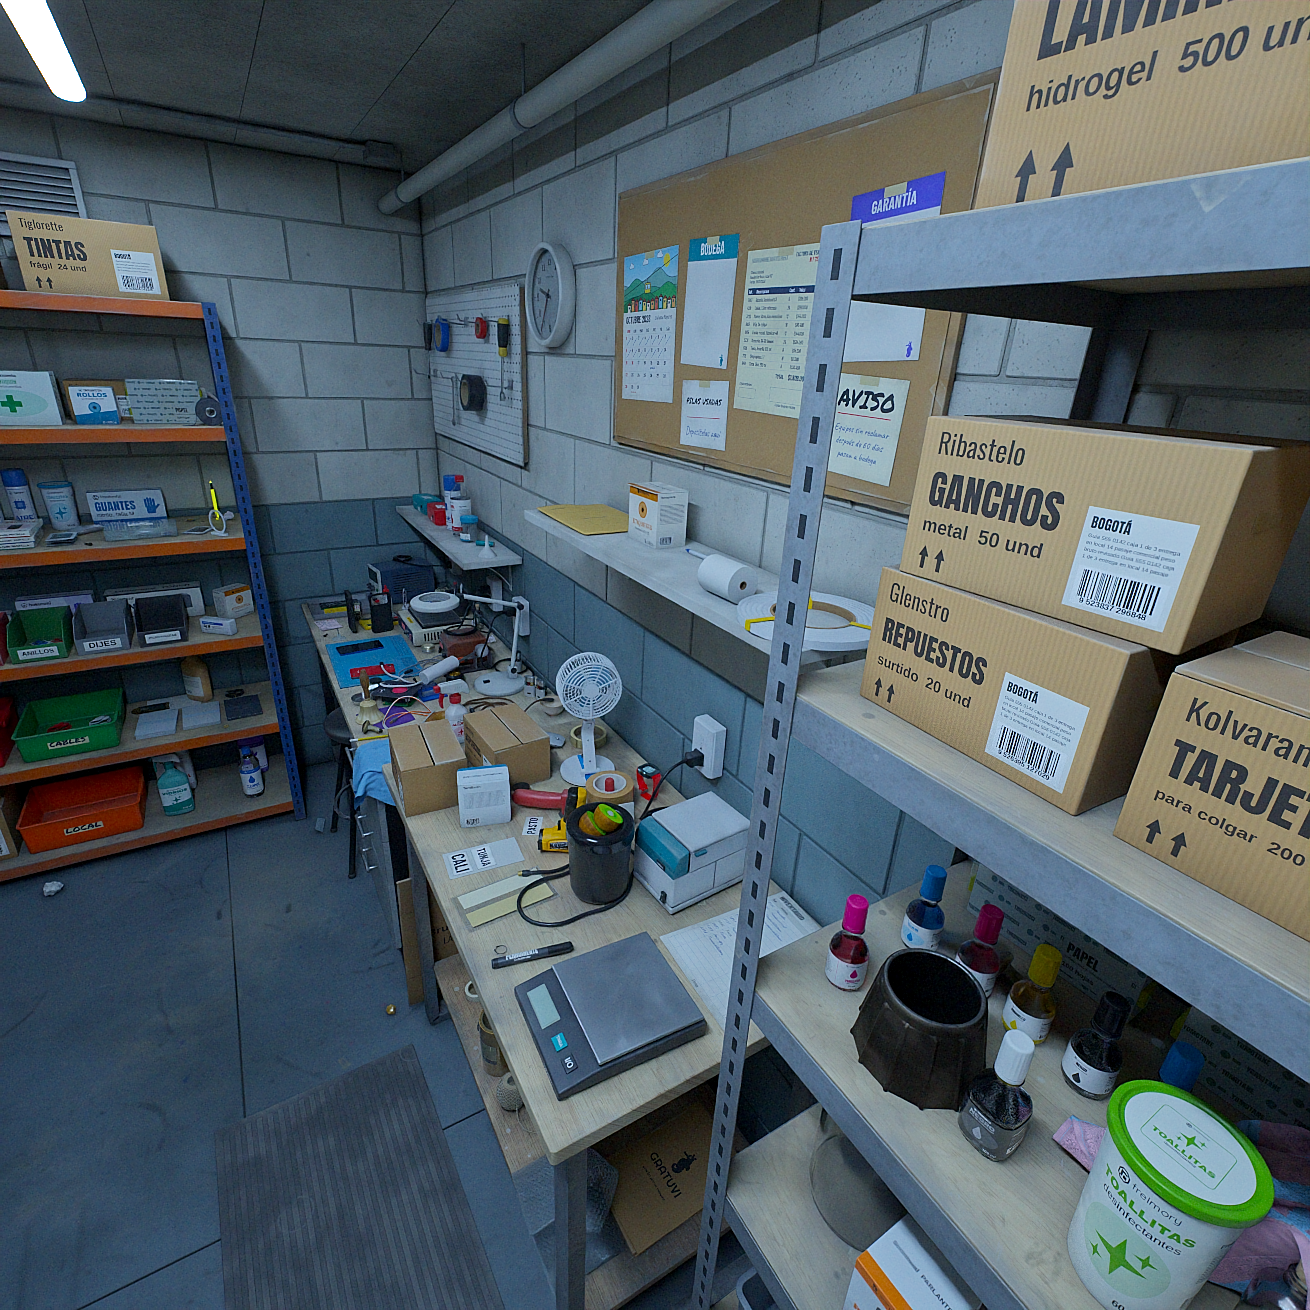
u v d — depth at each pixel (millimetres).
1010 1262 539
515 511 2332
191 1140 1705
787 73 1046
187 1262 1481
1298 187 293
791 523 587
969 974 684
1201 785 402
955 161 832
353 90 1793
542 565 2205
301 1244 1516
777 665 633
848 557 1099
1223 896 402
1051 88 433
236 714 2695
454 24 1400
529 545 2272
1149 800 427
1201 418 679
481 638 2459
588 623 1978
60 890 2444
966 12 807
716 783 1537
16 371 2031
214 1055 1909
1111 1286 505
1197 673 395
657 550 1366
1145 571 422
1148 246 342
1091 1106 657
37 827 2432
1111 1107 501
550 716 2143
